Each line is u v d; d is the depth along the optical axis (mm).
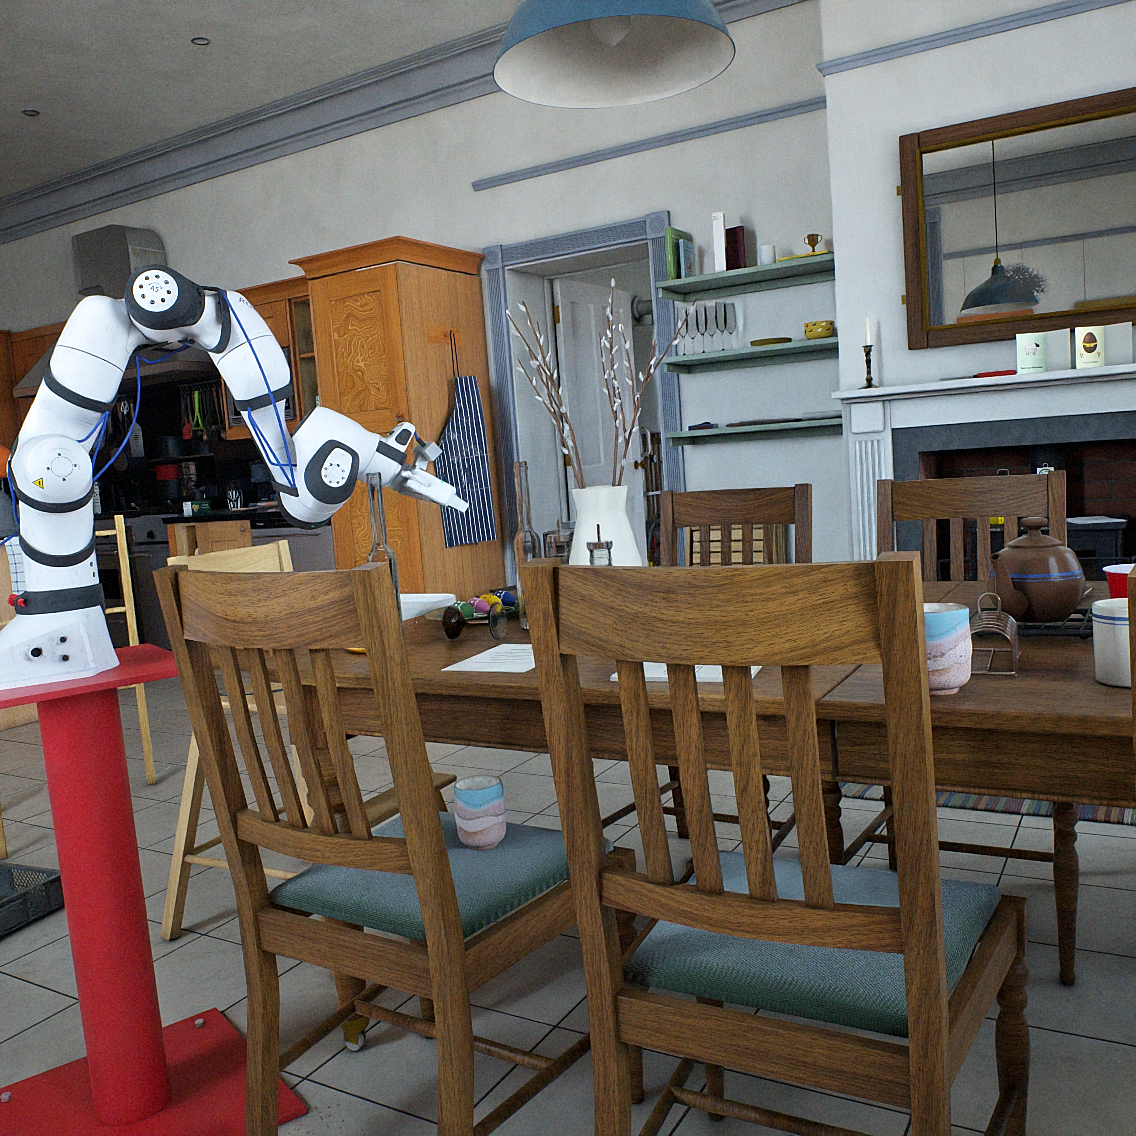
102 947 1683
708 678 1412
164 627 6207
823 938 1052
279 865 2879
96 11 4452
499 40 5101
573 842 1185
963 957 1220
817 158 4497
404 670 1255
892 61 3917
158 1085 1751
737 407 4838
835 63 4000
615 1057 1227
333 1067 1870
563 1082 1775
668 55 1984
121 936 1697
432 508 5086
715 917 1101
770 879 1068
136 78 5231
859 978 1155
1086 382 3705
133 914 1715
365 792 3486
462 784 1656
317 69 5316
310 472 1707
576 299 5902
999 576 1510
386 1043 1938
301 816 1407
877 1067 1072
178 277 1637
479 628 2017
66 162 6466
